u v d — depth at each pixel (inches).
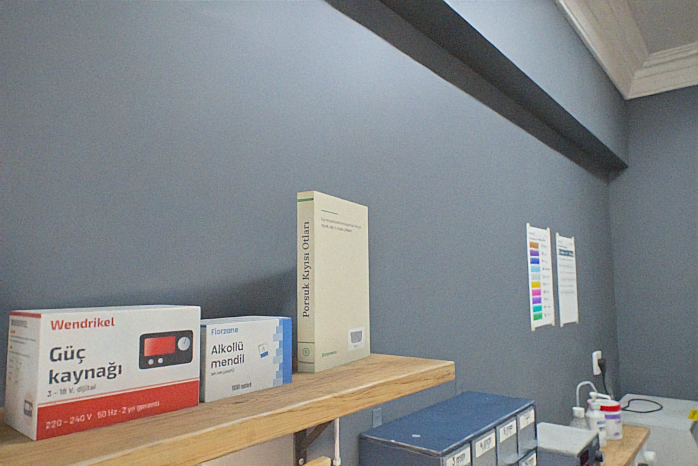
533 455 38.76
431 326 39.59
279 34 28.60
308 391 18.88
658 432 67.73
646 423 69.06
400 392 21.73
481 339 46.52
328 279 24.26
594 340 78.13
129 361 15.12
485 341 47.17
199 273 23.38
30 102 18.31
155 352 15.76
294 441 27.16
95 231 19.81
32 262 18.00
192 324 16.80
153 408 15.58
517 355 53.10
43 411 13.30
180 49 23.42
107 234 20.17
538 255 60.39
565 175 71.92
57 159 18.90
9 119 17.75
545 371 59.58
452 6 38.00
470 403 39.02
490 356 47.80
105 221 20.14
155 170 22.00
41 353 13.36
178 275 22.52
